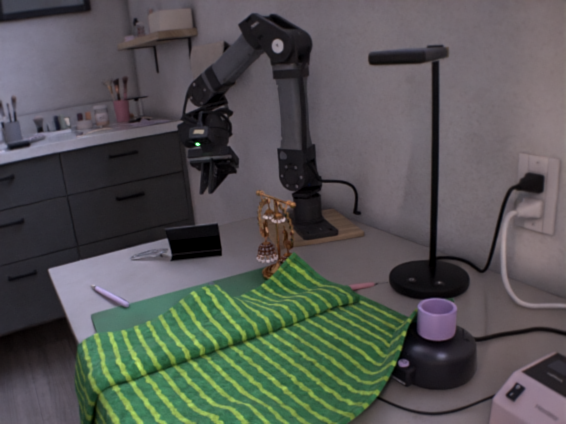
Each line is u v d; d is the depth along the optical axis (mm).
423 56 490
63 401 1879
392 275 840
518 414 471
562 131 686
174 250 1053
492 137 797
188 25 1665
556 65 665
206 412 552
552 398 458
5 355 2228
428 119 908
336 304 765
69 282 980
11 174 1746
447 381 568
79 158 1851
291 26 1025
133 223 2026
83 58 2251
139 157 1963
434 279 811
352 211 1182
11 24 2054
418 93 912
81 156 1853
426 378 573
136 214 2022
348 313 757
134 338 737
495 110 778
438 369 565
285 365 643
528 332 668
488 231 853
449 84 845
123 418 571
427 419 535
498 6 718
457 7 783
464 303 766
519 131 750
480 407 543
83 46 2235
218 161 1183
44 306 1937
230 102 1590
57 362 2145
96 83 2313
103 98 2349
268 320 719
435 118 766
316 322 738
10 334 2416
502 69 746
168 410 576
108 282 963
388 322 727
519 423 469
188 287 911
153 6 1983
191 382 625
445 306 603
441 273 830
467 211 884
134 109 2425
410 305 777
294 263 851
